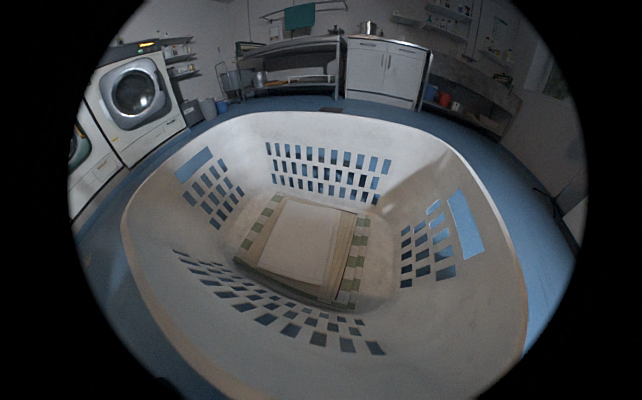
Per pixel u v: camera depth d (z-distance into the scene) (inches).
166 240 5.11
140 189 4.28
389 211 14.19
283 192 17.71
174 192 7.28
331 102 59.11
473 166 24.96
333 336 4.01
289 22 45.19
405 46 39.09
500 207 14.97
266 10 43.68
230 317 2.87
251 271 10.13
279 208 14.81
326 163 13.53
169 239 5.49
